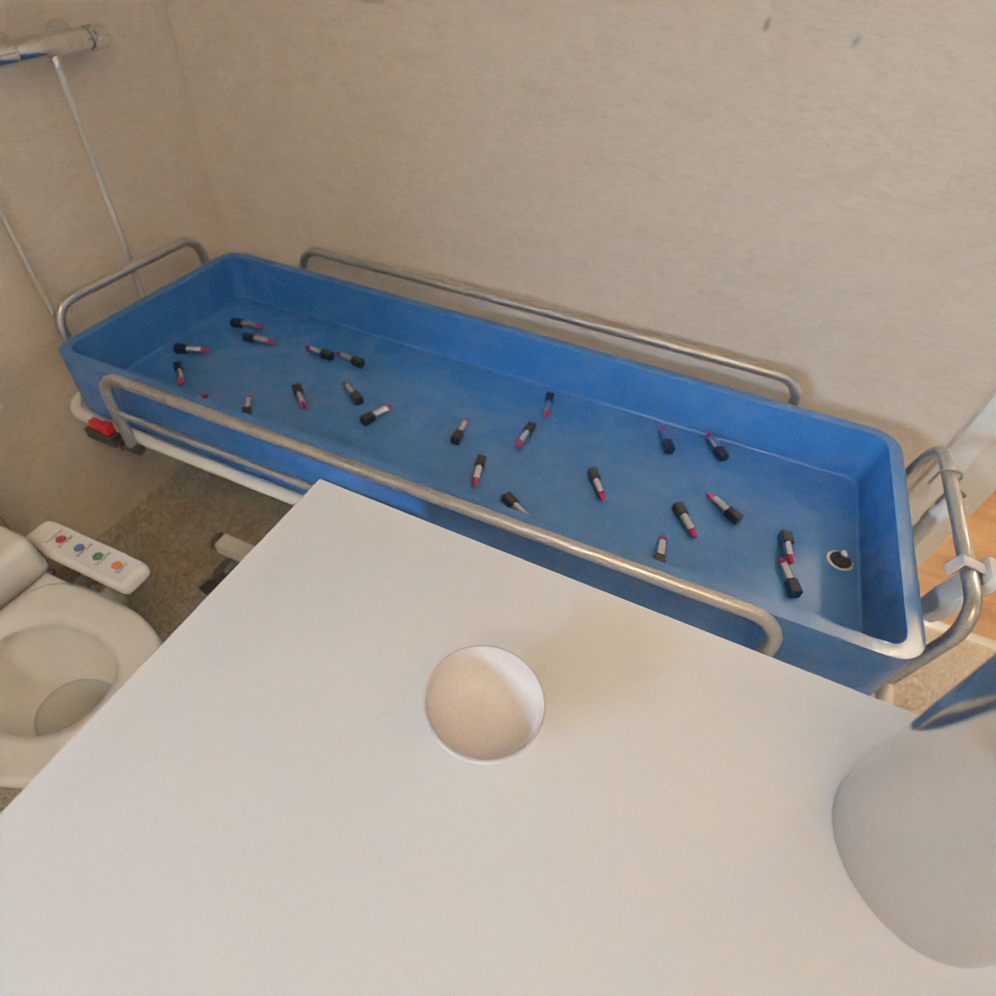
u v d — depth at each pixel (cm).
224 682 68.8
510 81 126.5
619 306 149.9
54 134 132.5
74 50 123.6
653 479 135.4
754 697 71.5
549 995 50.8
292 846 57.6
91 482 172.5
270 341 163.1
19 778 98.4
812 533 126.5
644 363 145.0
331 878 55.9
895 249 118.3
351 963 51.5
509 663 66.5
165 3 145.6
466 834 59.2
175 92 156.2
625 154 126.8
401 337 167.4
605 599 80.3
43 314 143.6
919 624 95.6
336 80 141.3
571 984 51.4
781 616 95.2
